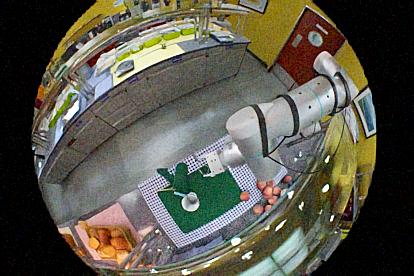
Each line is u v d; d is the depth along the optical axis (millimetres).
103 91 858
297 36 1141
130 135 1656
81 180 1291
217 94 1976
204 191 695
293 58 1593
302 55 1350
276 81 2262
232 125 245
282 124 204
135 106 1391
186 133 1723
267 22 1421
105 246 335
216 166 439
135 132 1677
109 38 487
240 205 676
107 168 1454
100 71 901
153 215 619
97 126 1142
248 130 224
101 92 855
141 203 637
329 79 135
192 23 1228
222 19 1594
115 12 1276
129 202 628
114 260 386
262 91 2096
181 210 646
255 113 222
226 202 678
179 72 1337
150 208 632
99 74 925
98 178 1375
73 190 1170
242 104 1947
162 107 1836
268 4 992
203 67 1473
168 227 600
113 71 962
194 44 1134
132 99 1252
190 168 738
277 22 1233
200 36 1036
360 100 514
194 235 594
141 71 975
